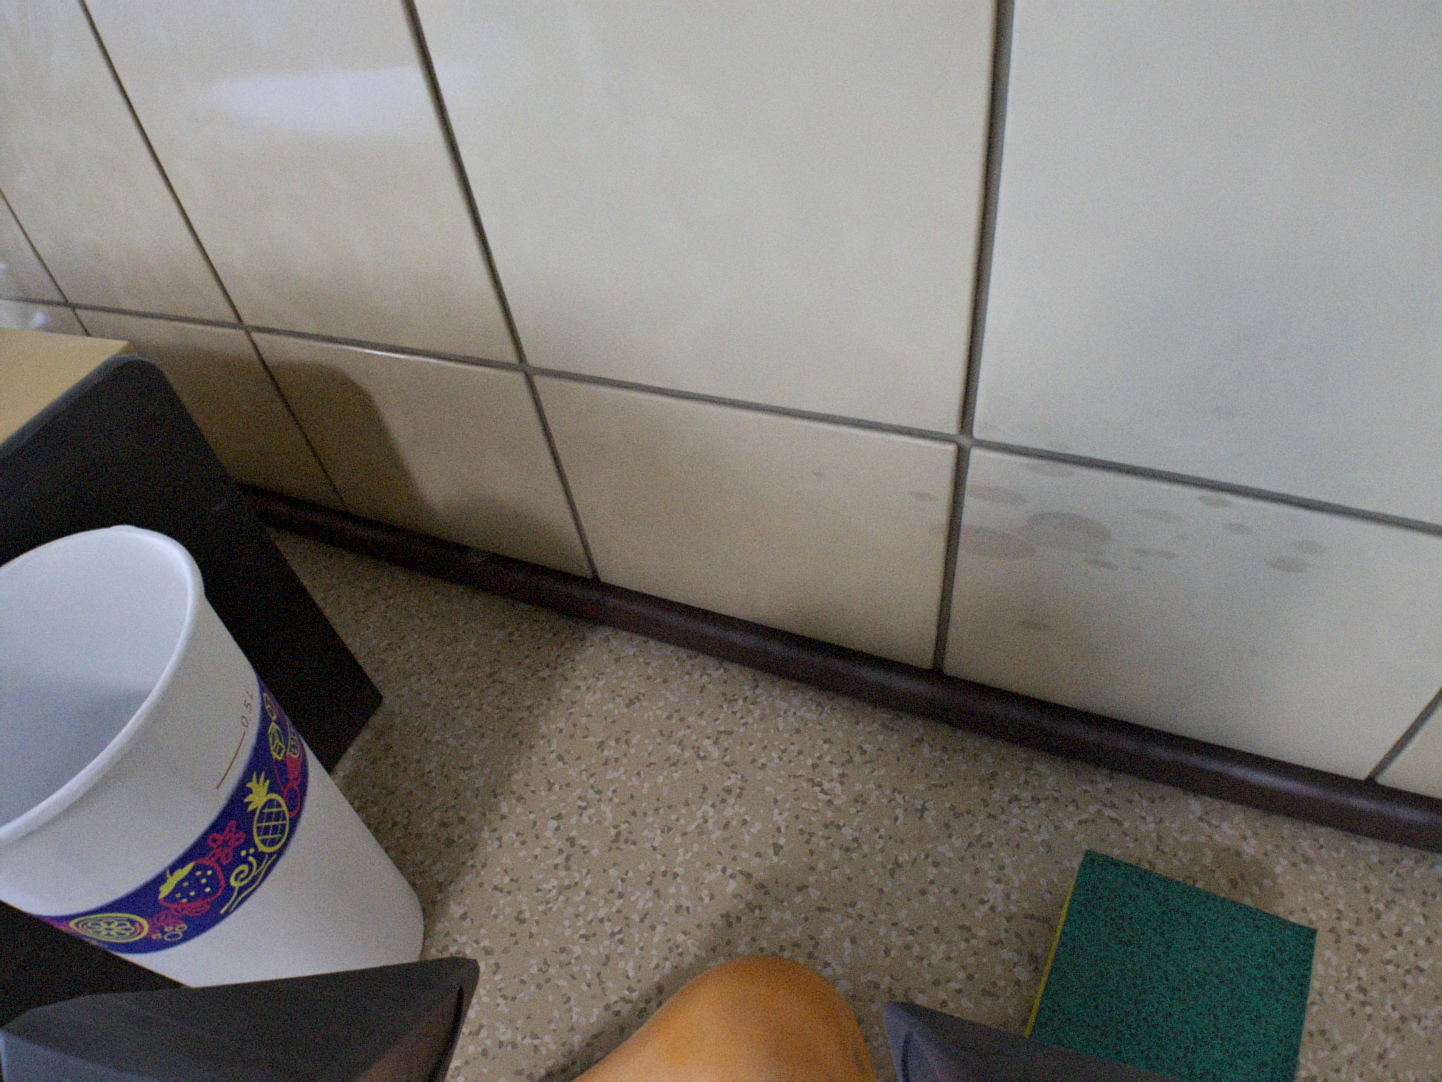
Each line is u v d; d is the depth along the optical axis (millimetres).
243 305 328
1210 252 167
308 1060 59
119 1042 53
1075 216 174
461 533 382
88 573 199
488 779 323
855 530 272
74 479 214
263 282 311
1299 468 191
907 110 174
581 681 351
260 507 437
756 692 336
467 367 296
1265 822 270
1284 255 160
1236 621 231
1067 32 150
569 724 336
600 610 359
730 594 327
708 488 288
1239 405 187
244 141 261
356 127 238
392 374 318
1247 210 158
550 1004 260
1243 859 262
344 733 335
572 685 350
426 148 234
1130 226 171
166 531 245
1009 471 229
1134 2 141
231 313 336
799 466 262
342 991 81
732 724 327
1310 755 255
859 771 306
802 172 194
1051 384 205
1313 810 258
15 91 291
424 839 307
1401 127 134
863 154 185
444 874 296
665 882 285
